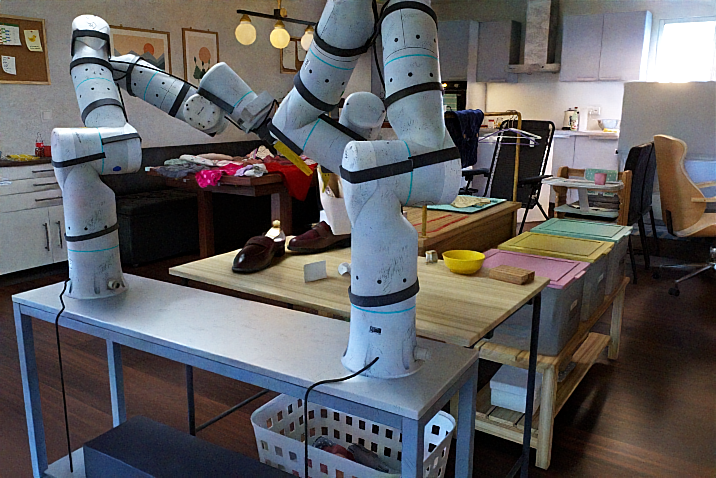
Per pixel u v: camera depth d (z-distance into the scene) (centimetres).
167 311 145.7
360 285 111.2
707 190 601.0
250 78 614.8
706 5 626.4
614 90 688.8
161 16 518.5
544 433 204.8
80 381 269.5
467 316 144.9
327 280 173.2
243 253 181.0
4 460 210.3
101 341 314.2
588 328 228.8
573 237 260.7
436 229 223.5
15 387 263.5
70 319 145.5
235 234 529.3
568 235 267.8
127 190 491.9
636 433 230.0
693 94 471.9
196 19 549.5
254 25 609.9
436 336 135.2
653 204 526.3
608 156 647.2
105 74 164.2
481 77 738.2
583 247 242.8
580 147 661.8
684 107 476.9
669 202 396.5
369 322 111.4
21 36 424.9
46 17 438.6
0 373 276.9
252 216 544.2
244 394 258.5
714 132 468.0
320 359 119.2
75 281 155.3
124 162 154.5
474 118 224.6
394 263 108.5
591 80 668.6
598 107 697.8
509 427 214.5
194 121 168.3
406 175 105.6
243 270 177.9
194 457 156.7
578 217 431.8
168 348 128.9
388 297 109.4
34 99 439.0
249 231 543.4
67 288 157.3
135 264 452.0
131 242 442.7
